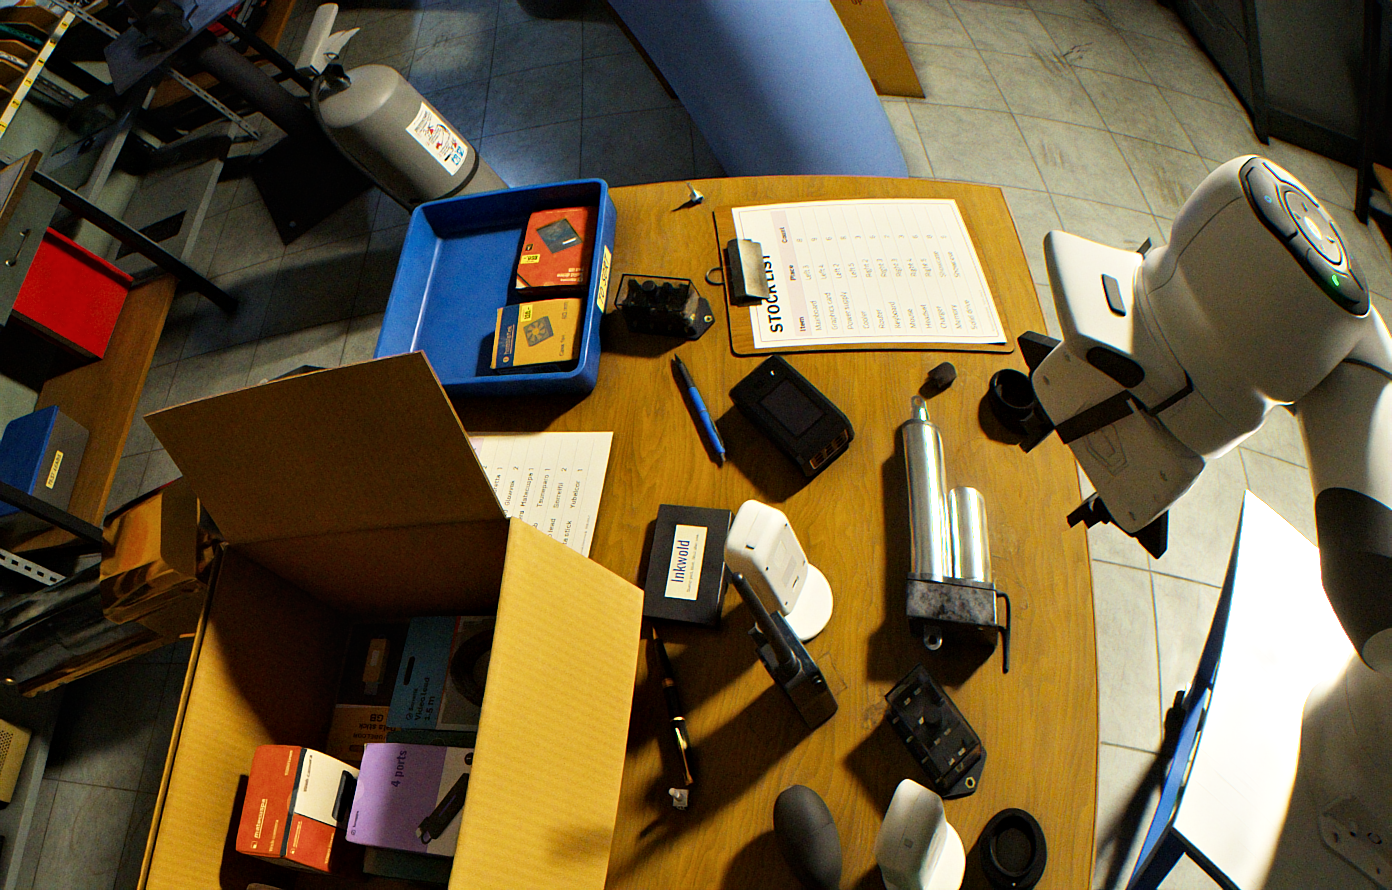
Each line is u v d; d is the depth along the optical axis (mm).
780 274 753
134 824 2370
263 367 2394
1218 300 130
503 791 715
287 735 1014
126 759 2434
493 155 1994
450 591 910
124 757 2440
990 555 604
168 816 919
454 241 1055
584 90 1819
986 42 951
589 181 874
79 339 2471
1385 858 279
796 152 1200
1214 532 806
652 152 1675
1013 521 587
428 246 1063
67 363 2660
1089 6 602
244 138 2720
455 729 916
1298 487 614
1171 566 889
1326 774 342
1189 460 235
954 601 595
